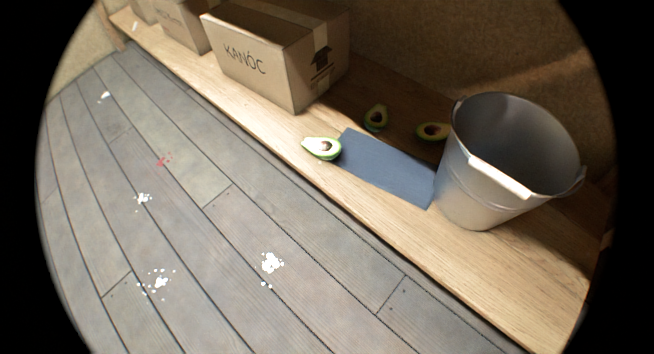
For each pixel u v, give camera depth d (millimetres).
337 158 617
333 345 597
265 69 631
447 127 618
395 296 651
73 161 955
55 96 1254
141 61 1318
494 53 604
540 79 561
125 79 1237
